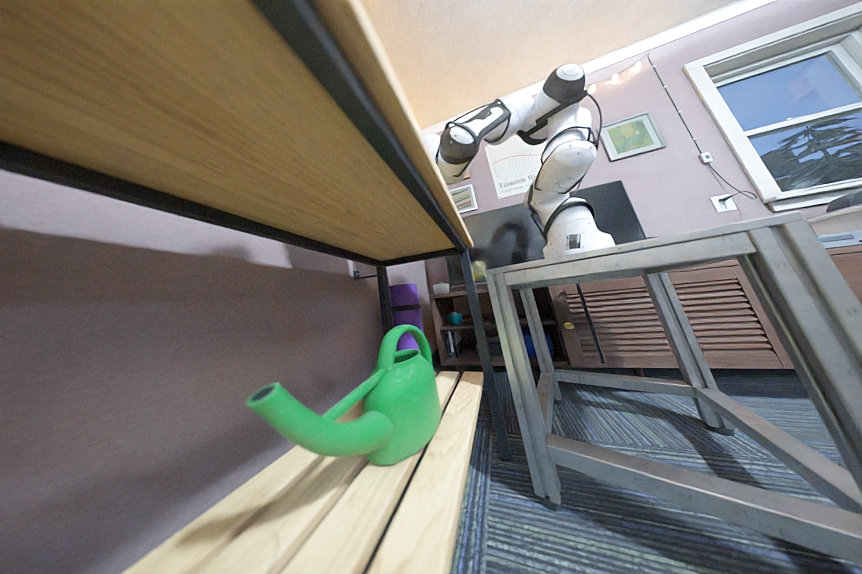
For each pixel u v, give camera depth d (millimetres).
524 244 1001
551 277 351
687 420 500
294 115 151
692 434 453
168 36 104
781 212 875
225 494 286
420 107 1387
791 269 215
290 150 182
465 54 1115
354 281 651
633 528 289
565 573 250
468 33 1029
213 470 280
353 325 602
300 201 263
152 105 135
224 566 149
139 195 203
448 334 915
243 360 338
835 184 881
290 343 417
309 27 94
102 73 116
